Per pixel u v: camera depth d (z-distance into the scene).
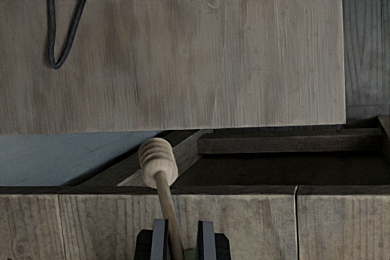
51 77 0.600
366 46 1.327
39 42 0.596
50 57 0.575
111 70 0.578
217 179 1.094
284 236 0.536
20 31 0.600
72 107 0.599
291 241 0.535
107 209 0.586
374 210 0.507
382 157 1.177
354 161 1.160
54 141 0.864
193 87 0.556
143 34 0.561
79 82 0.591
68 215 0.601
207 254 0.215
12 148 0.752
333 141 1.204
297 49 0.520
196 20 0.543
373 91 1.340
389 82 1.326
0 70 0.616
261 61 0.532
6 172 0.737
